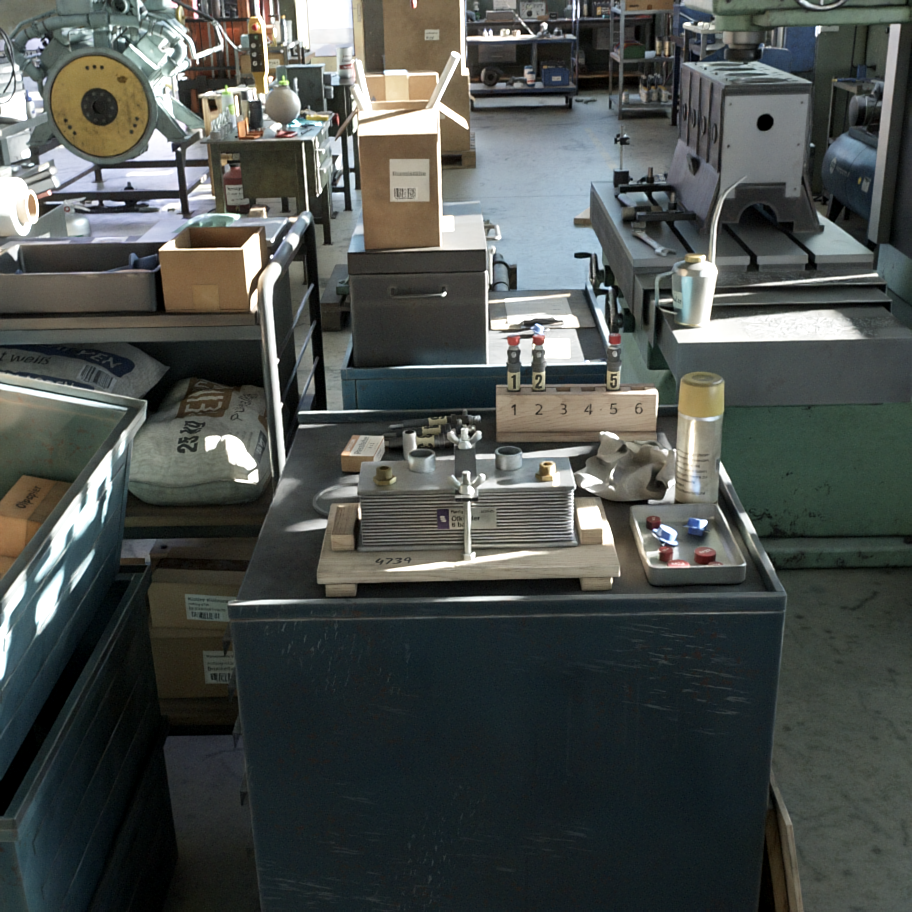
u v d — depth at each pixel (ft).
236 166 28.440
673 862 5.650
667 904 5.746
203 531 7.765
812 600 11.142
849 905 7.597
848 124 28.669
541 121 43.094
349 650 5.230
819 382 9.055
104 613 7.373
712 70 11.917
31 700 5.754
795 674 10.018
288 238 8.203
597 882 5.700
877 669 10.057
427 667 5.259
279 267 7.560
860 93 25.408
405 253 7.701
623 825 5.572
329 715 5.359
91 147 28.455
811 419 11.298
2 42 50.226
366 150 7.528
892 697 9.679
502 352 8.286
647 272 10.382
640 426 6.918
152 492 7.761
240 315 7.208
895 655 10.248
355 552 5.428
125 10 27.432
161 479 7.714
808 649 10.369
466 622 5.171
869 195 22.230
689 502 5.931
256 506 7.824
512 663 5.247
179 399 8.294
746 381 9.058
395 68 33.152
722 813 5.540
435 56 32.984
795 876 5.509
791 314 9.551
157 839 7.574
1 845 5.265
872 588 11.321
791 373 9.030
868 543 11.668
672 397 11.230
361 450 6.615
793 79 10.930
